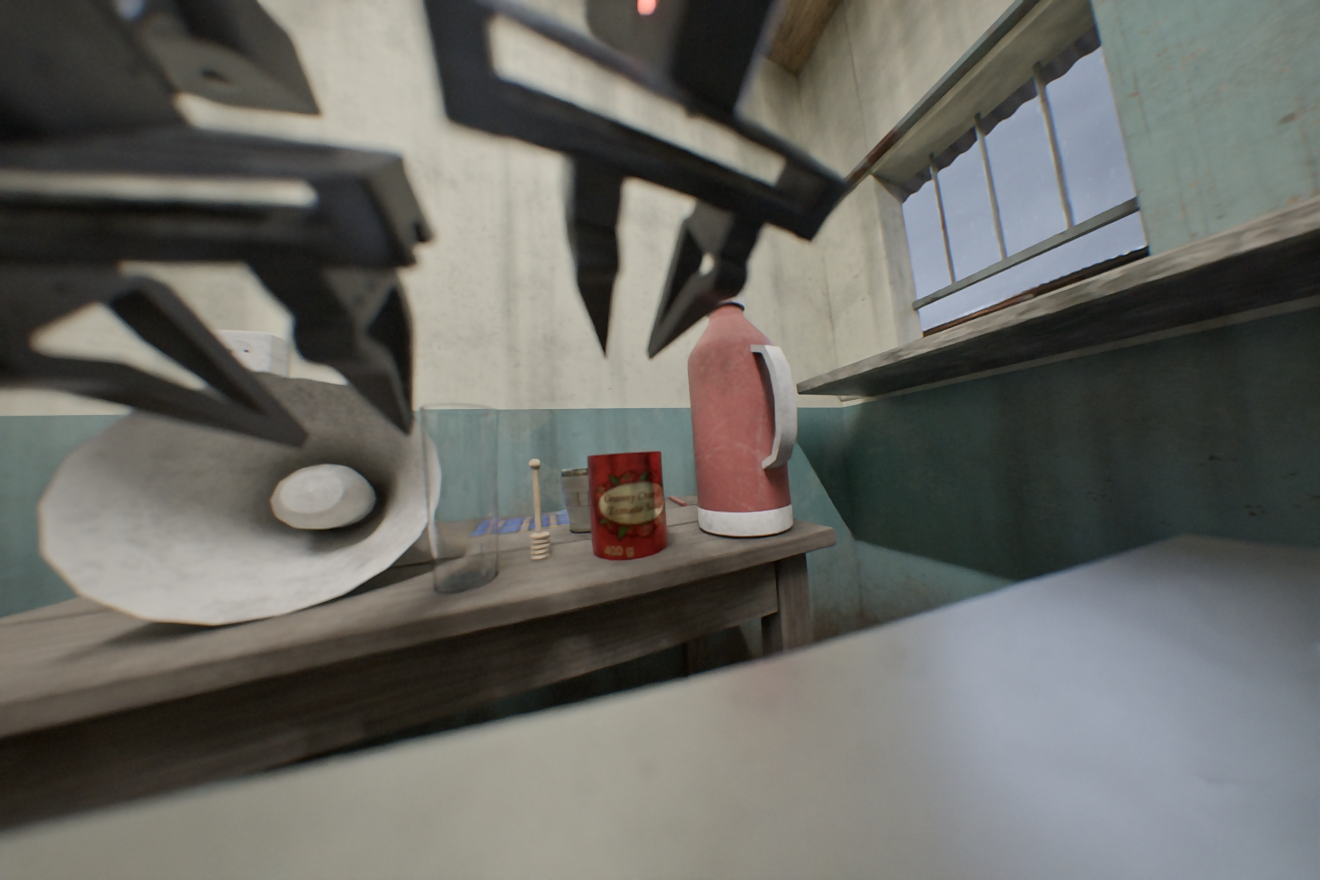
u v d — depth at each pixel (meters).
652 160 0.087
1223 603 0.100
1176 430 0.406
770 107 0.973
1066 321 0.357
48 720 0.130
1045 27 0.519
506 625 0.206
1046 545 0.535
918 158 0.772
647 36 0.084
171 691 0.145
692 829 0.053
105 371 0.083
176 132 0.072
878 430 0.845
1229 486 0.371
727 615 0.299
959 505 0.666
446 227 0.590
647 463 0.290
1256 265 0.246
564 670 0.240
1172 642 0.085
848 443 0.943
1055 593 0.118
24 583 0.364
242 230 0.072
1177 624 0.092
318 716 0.184
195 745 0.163
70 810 0.145
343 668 0.191
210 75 0.095
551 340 0.648
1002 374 0.585
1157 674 0.075
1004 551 0.593
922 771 0.059
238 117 0.483
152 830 0.056
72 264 0.066
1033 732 0.064
